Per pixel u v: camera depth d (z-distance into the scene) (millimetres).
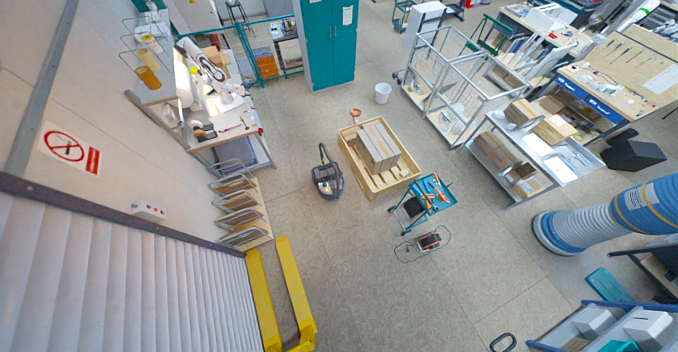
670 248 2160
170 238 1411
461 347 2165
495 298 2390
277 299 2332
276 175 3098
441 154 3360
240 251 2488
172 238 1430
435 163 3273
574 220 2360
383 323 2248
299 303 2246
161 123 1860
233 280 2018
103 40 1603
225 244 2261
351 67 3813
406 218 2826
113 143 1316
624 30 2848
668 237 2232
